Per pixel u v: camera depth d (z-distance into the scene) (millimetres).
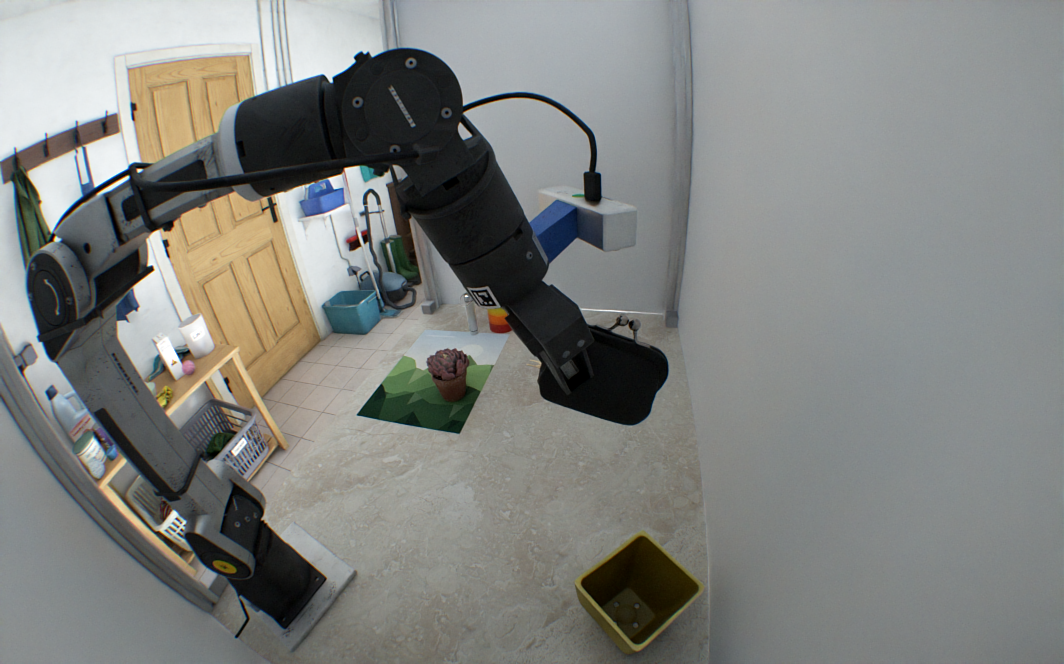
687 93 535
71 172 615
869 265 135
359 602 345
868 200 128
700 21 387
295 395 1972
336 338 2504
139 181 90
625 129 630
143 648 68
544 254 232
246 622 284
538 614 334
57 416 628
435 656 296
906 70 70
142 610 108
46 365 631
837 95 133
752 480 281
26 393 116
